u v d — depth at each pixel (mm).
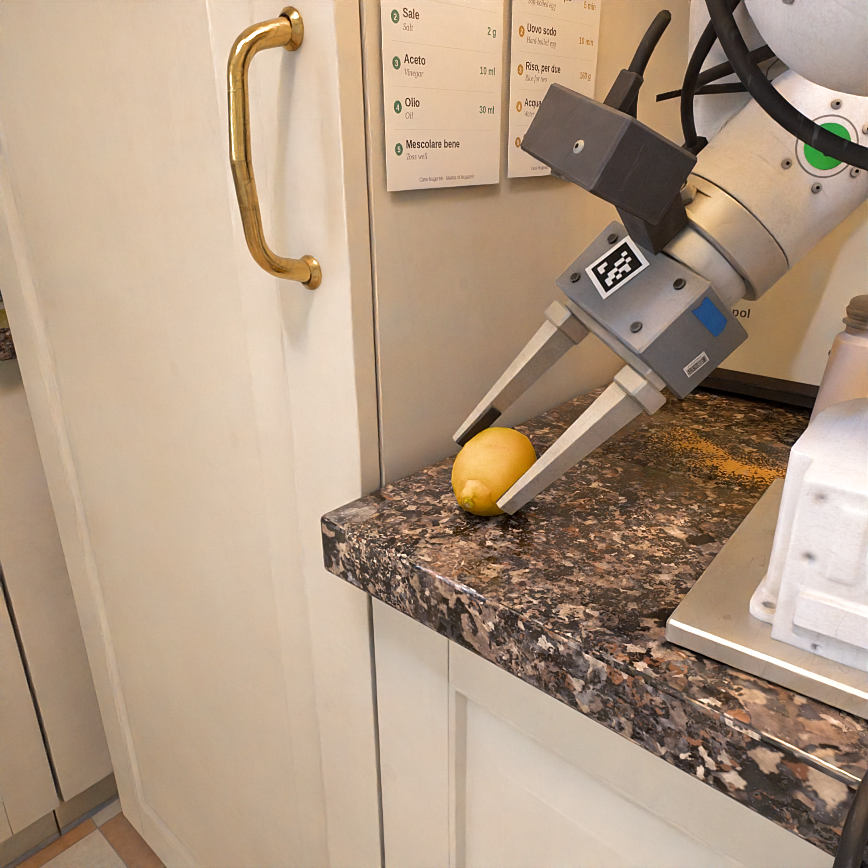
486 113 458
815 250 541
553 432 554
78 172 606
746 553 363
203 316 537
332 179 399
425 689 479
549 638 331
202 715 775
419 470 492
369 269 423
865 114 336
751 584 338
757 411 591
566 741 402
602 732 381
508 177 490
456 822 504
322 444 479
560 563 380
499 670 423
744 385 611
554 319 425
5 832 1113
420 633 465
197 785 850
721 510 433
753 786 280
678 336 359
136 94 511
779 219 348
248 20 420
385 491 462
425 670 473
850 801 255
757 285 365
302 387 476
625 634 325
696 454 511
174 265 545
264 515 562
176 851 981
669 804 364
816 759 260
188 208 509
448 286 477
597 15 520
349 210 402
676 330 356
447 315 484
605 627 330
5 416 964
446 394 504
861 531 265
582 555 387
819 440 305
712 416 582
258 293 487
